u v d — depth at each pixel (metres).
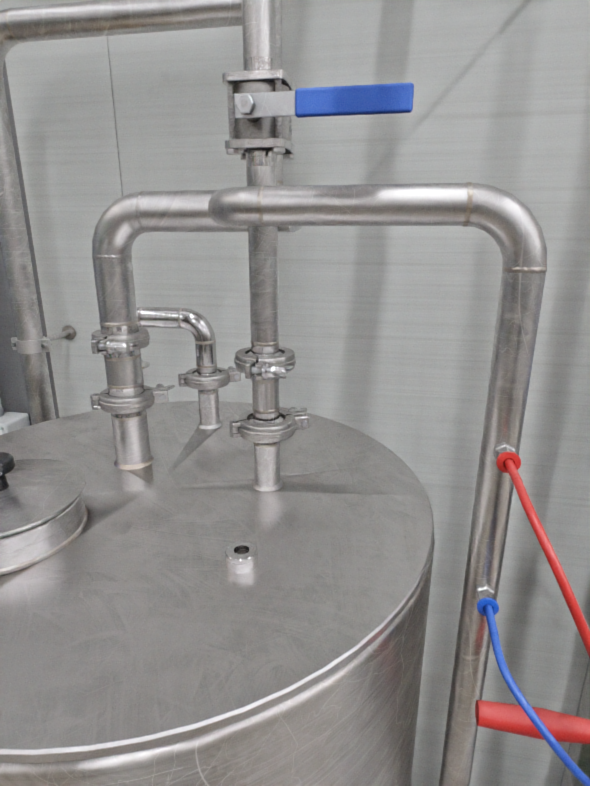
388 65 0.750
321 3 0.743
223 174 0.844
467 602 0.446
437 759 1.136
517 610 0.983
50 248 0.945
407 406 0.902
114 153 0.868
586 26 0.691
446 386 0.878
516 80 0.725
